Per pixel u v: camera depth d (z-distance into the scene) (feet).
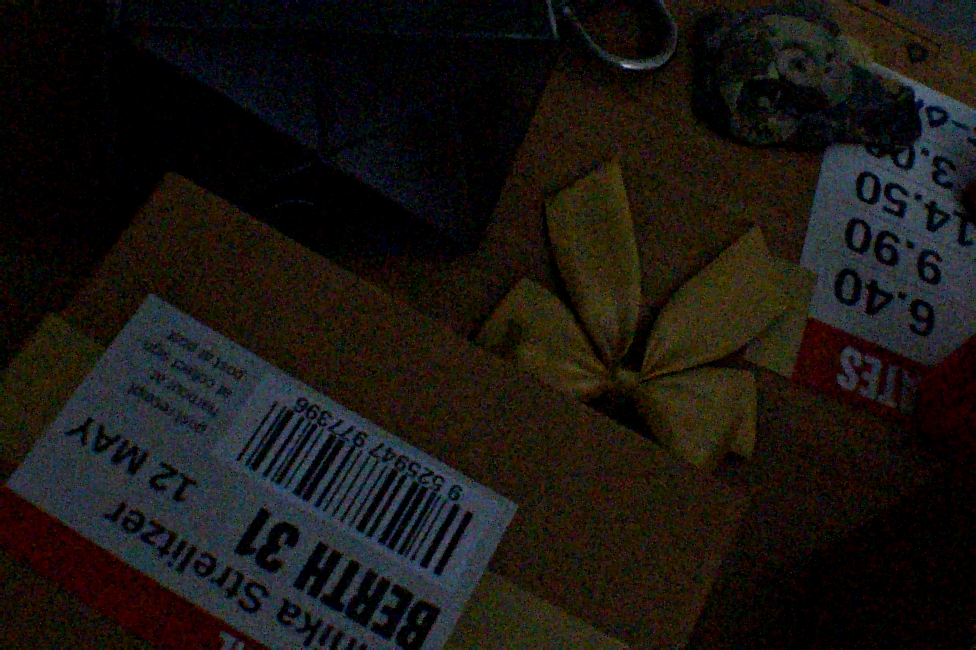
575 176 1.899
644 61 1.992
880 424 1.817
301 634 1.095
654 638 1.186
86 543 1.081
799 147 2.056
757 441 1.746
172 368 1.192
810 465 1.749
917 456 1.805
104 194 1.665
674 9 2.142
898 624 1.349
